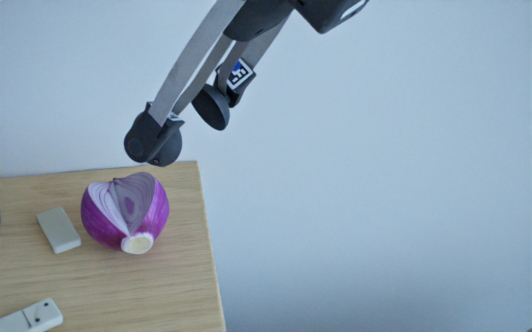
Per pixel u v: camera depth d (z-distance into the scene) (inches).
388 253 36.15
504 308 39.76
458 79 30.89
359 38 29.12
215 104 23.77
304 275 36.21
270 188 32.80
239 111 30.28
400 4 28.53
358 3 17.08
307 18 17.05
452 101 31.49
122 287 26.18
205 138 30.80
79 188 29.91
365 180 33.31
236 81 22.32
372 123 31.56
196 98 23.87
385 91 30.72
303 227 34.40
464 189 34.45
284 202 33.38
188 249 27.53
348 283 36.96
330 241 35.15
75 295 25.91
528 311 40.18
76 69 28.18
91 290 26.08
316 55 29.29
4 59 27.53
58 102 28.87
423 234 35.75
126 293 25.99
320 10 16.72
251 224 33.85
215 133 30.73
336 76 29.97
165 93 19.71
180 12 27.44
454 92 31.24
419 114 31.64
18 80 28.10
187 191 29.82
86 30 27.33
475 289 38.55
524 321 40.63
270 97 30.10
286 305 37.24
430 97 31.21
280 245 34.84
